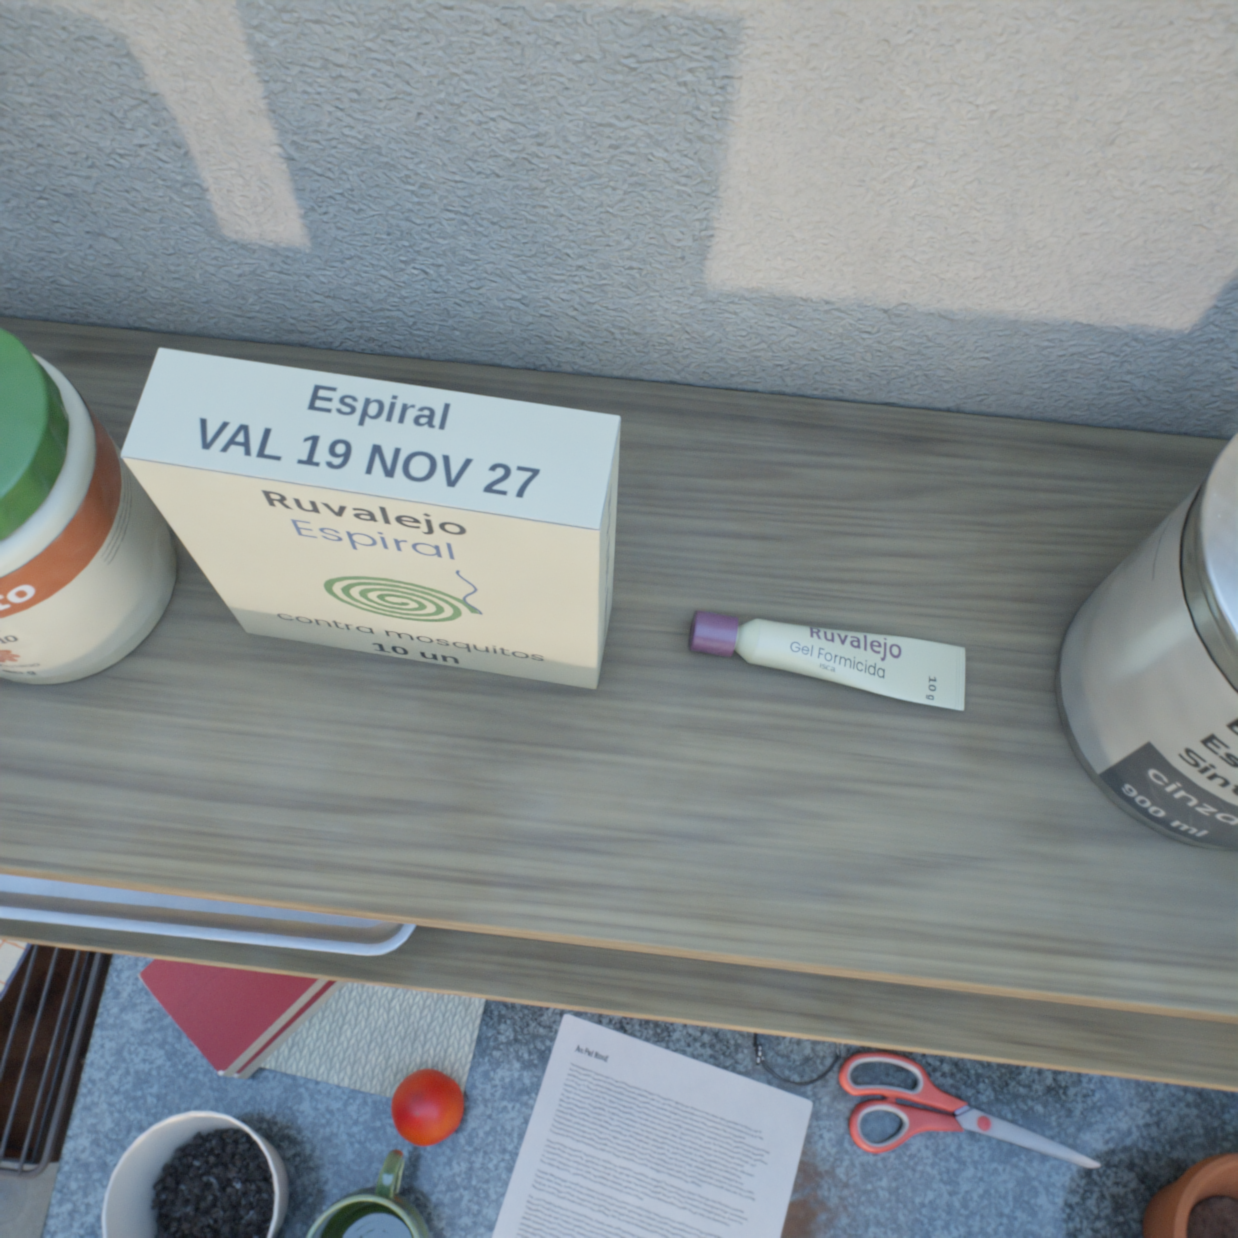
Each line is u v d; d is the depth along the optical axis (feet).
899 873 1.327
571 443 1.050
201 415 1.060
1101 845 1.339
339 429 1.055
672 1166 3.212
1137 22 1.005
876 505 1.499
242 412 1.062
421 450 1.047
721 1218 3.165
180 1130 3.093
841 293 1.369
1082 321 1.365
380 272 1.431
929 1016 2.175
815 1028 2.167
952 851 1.336
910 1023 2.170
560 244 1.347
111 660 1.401
